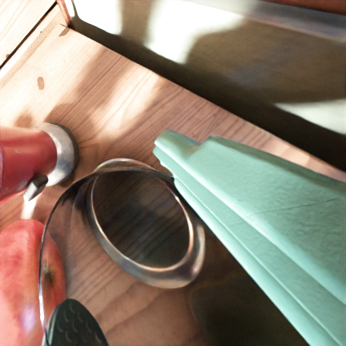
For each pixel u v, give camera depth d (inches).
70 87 6.93
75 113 6.41
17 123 7.71
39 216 5.78
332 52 2.70
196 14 3.88
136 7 5.10
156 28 5.20
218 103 5.92
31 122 7.33
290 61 3.24
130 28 6.19
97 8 6.74
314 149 4.48
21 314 3.11
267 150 3.74
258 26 3.17
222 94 5.40
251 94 4.55
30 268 3.61
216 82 5.16
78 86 6.75
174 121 4.77
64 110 6.70
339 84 2.97
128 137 5.22
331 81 3.02
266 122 4.97
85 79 6.70
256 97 4.51
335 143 3.91
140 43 6.49
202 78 5.49
